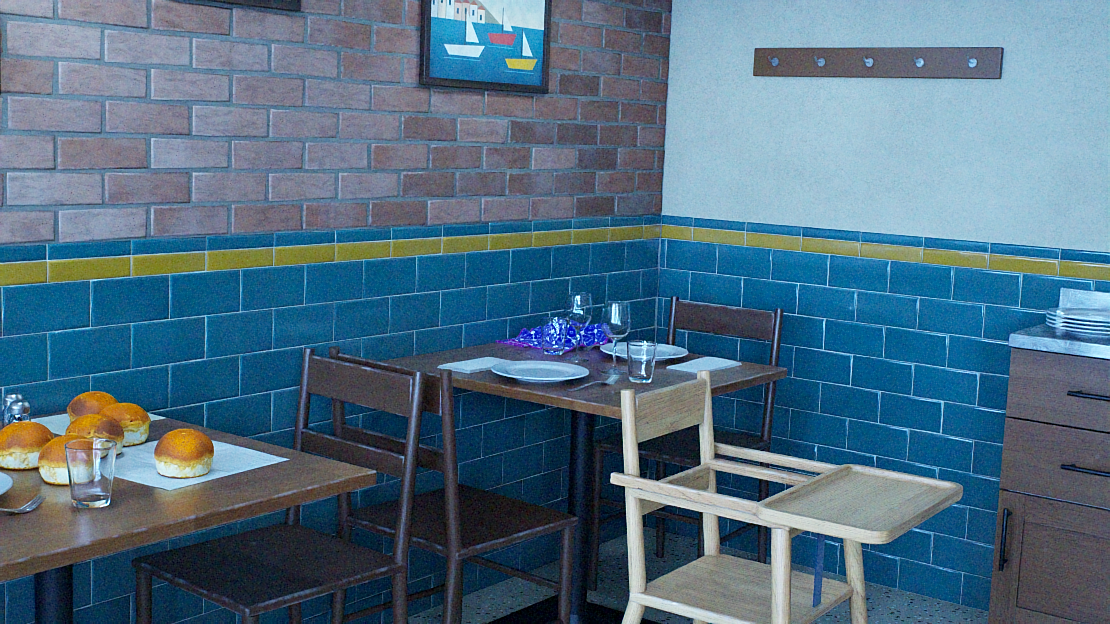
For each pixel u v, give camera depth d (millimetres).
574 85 4155
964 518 4073
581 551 3693
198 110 3042
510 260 4000
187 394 3104
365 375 2944
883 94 4120
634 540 2431
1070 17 3775
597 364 3669
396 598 2867
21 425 2379
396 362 3573
